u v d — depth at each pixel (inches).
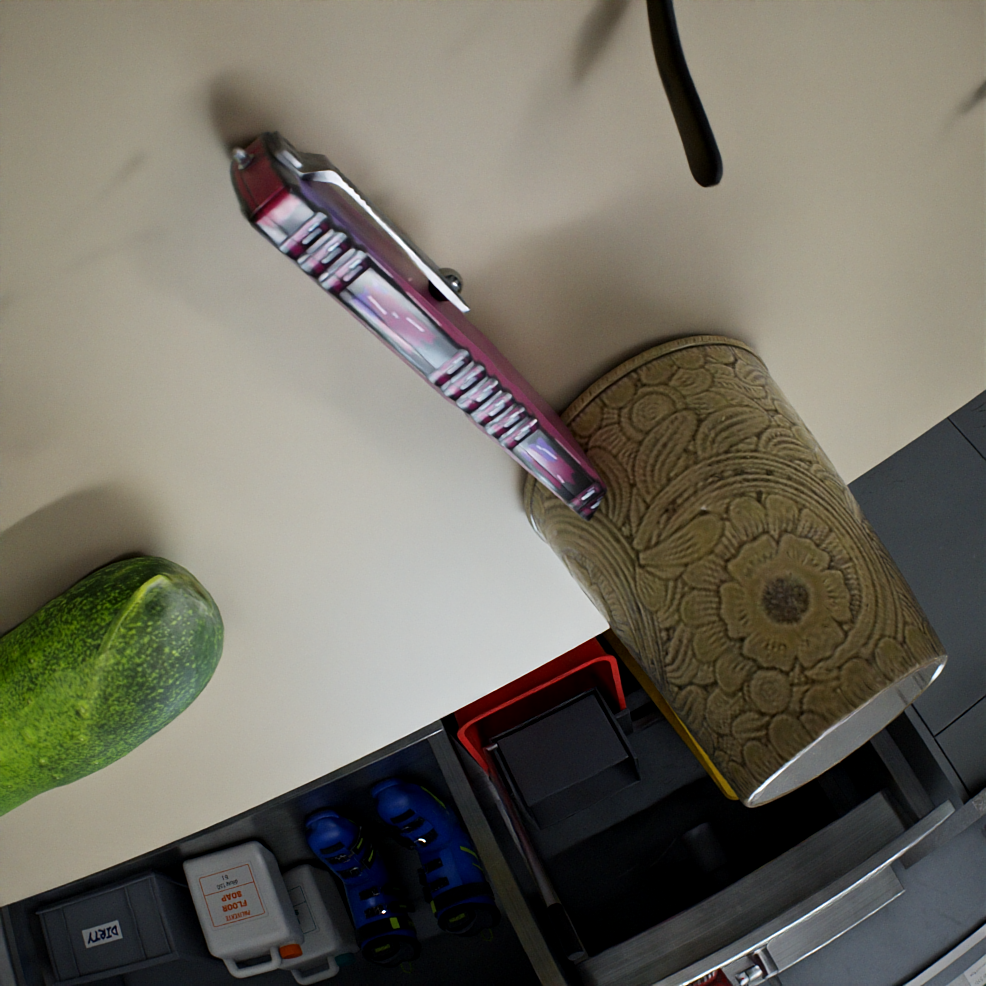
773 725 6.16
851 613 6.20
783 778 6.58
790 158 6.86
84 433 6.03
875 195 7.62
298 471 7.30
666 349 7.74
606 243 6.83
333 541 8.13
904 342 9.79
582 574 8.06
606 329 7.56
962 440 60.38
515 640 10.91
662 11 4.92
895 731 52.75
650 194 6.62
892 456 61.61
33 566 6.71
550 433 6.70
